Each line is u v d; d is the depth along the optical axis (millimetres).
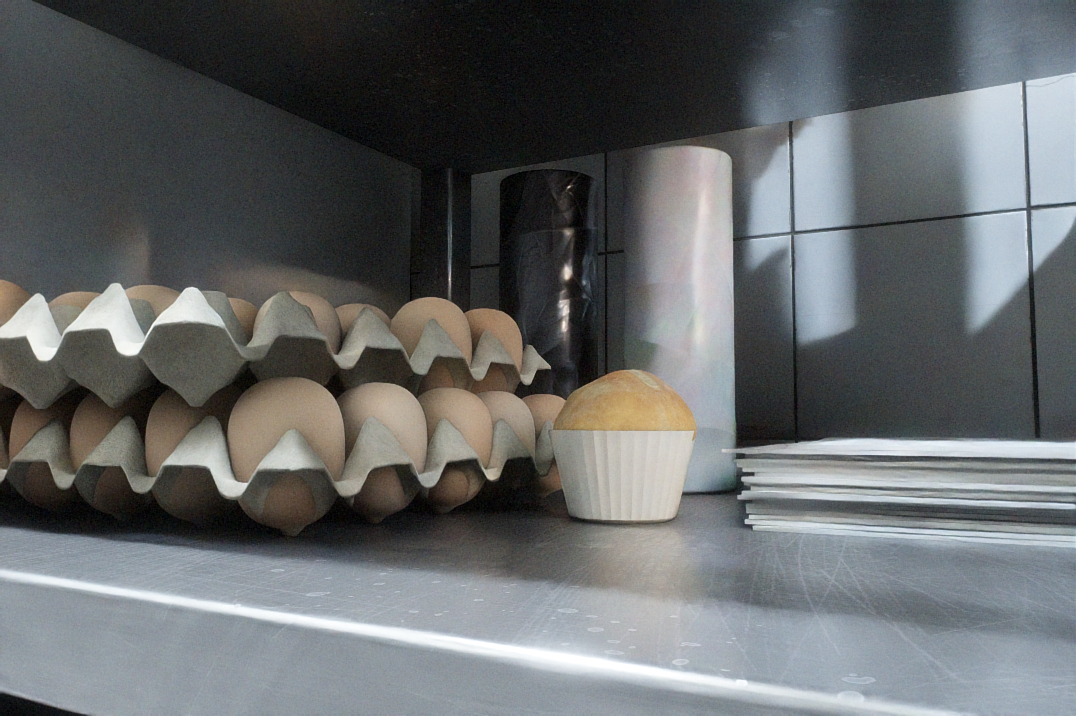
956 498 323
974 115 757
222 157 718
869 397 784
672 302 530
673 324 529
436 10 537
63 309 389
